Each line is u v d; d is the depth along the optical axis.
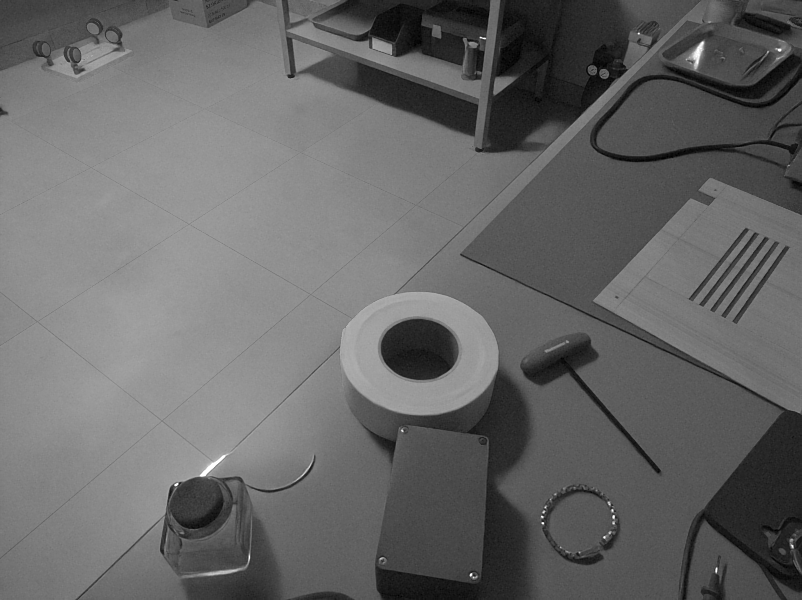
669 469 0.560
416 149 2.564
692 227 0.797
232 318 1.885
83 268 2.032
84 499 1.470
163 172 2.423
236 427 1.615
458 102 2.849
